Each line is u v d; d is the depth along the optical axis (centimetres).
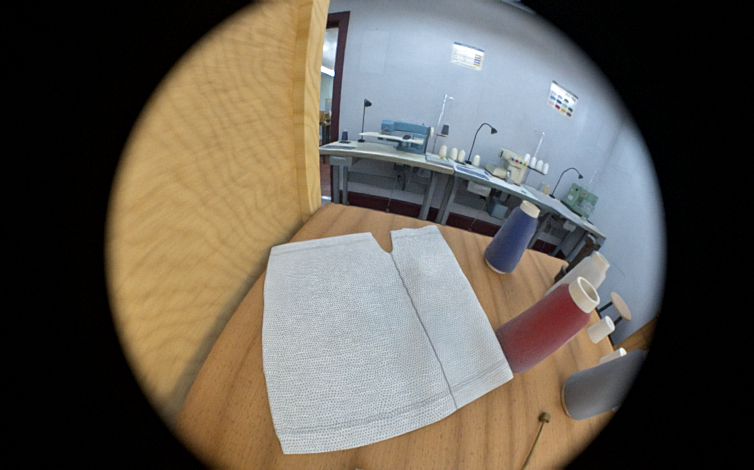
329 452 7.5
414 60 98.6
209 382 8.5
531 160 121.7
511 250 21.4
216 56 5.4
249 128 13.6
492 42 70.0
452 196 143.0
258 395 9.5
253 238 20.0
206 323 12.8
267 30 7.6
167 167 6.5
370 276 20.8
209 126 8.9
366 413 10.3
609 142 77.9
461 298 19.1
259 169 17.8
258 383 10.3
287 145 21.3
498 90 99.1
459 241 29.4
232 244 16.4
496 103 107.7
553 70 65.2
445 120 131.0
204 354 11.9
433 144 148.4
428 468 7.0
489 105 111.0
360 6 64.0
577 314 7.7
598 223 113.2
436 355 14.0
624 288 71.9
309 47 13.0
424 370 13.0
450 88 110.2
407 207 196.6
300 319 15.6
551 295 10.3
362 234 27.0
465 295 19.3
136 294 5.1
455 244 28.6
